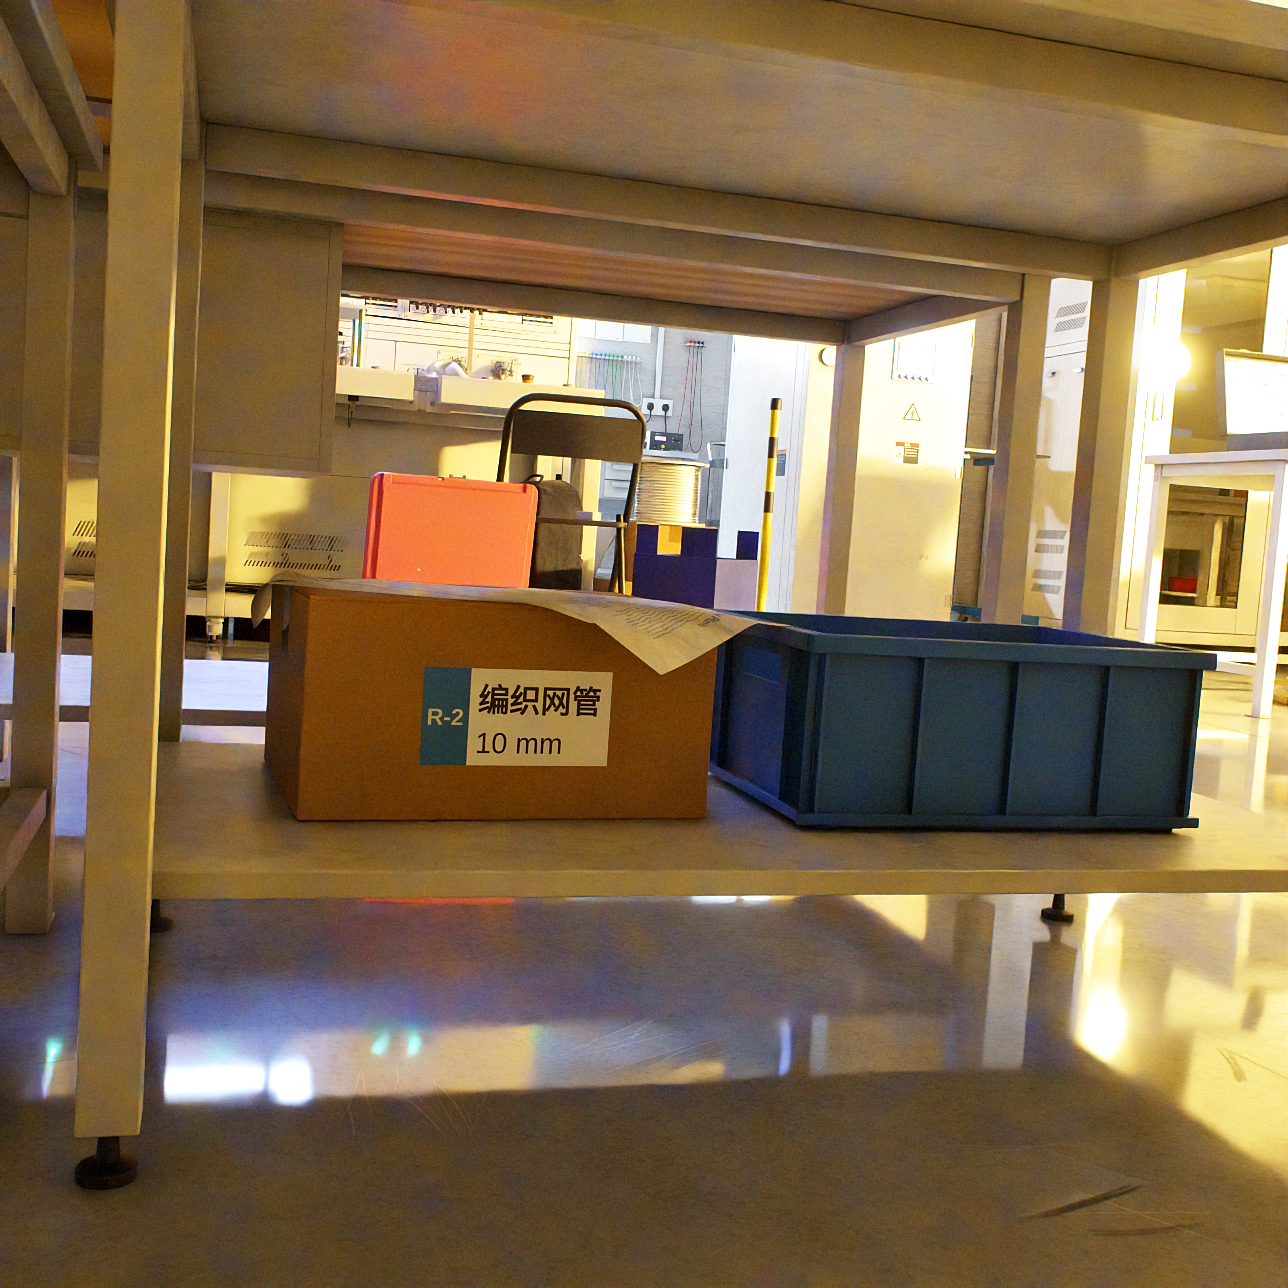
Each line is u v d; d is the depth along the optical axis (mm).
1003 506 1941
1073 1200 1021
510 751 1201
